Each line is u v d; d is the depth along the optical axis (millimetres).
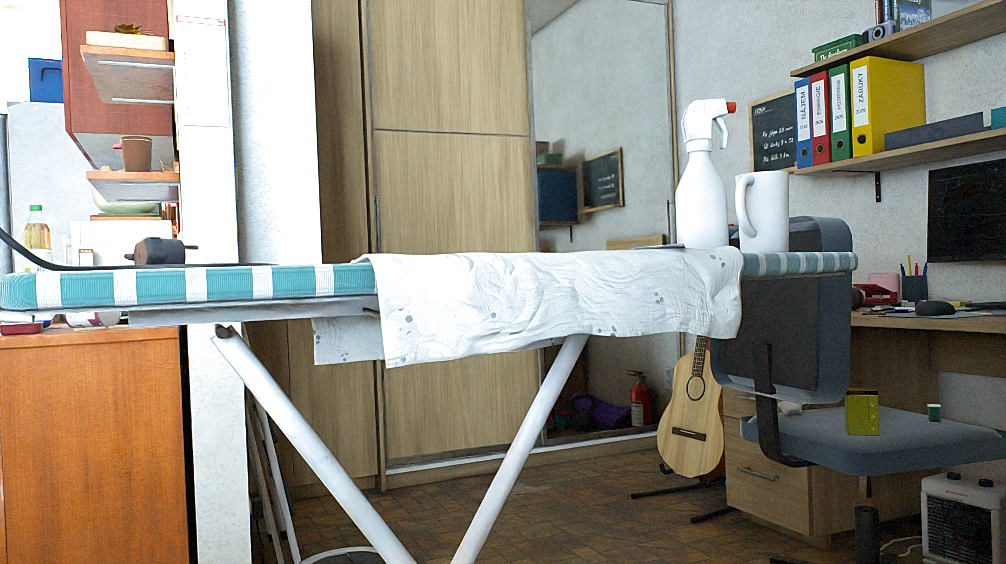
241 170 1948
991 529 1974
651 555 2280
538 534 2508
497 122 3369
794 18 3006
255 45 1964
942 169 2282
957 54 2386
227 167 1775
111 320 1845
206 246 1755
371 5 3137
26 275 532
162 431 1741
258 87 1967
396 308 623
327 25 3027
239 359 724
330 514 2821
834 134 2498
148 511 1728
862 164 2459
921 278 2419
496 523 2638
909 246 2572
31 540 1634
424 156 3228
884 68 2392
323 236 3015
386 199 3158
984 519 1989
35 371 1639
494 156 3362
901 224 2597
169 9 4452
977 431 1620
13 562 1621
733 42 3340
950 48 2393
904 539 2319
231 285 584
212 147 1761
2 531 1614
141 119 2456
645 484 3052
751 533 2435
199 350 1747
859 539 1755
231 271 586
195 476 1742
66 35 2372
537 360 3443
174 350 1753
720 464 2626
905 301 2306
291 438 747
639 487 3013
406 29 3199
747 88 3270
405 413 3186
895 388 2378
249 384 731
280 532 2552
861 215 2749
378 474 3146
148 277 561
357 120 3075
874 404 1595
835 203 2856
